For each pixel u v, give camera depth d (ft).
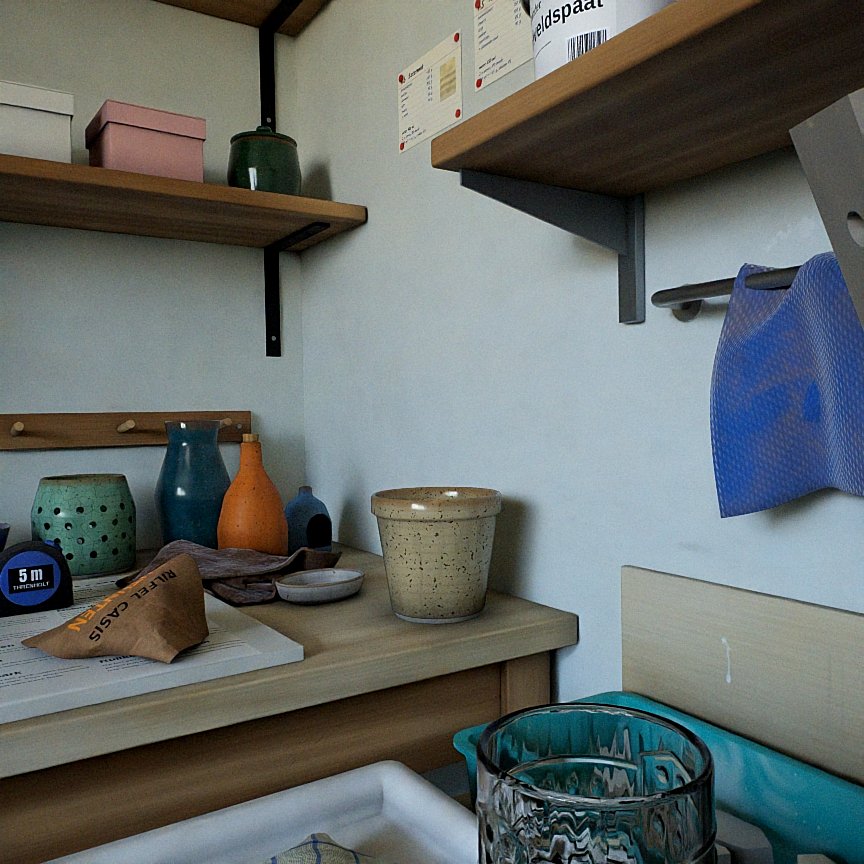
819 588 1.846
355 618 2.530
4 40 3.575
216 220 3.616
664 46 1.325
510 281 2.796
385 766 1.793
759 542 1.978
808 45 1.320
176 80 3.992
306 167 4.270
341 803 1.688
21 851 1.776
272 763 2.098
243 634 2.226
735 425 1.727
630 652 2.307
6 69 3.581
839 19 1.233
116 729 1.774
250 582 2.866
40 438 3.627
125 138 3.271
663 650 2.201
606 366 2.410
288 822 1.620
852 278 1.141
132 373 3.898
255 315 4.236
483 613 2.566
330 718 2.188
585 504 2.506
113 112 3.231
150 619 2.000
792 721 1.872
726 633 2.023
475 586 2.472
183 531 3.563
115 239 3.846
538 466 2.696
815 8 1.198
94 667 1.951
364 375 3.767
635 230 2.243
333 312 4.037
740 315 1.799
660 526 2.248
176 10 3.986
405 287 3.417
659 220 2.218
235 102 4.159
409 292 3.389
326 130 4.043
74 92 3.736
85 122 3.764
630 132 1.721
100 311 3.814
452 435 3.140
